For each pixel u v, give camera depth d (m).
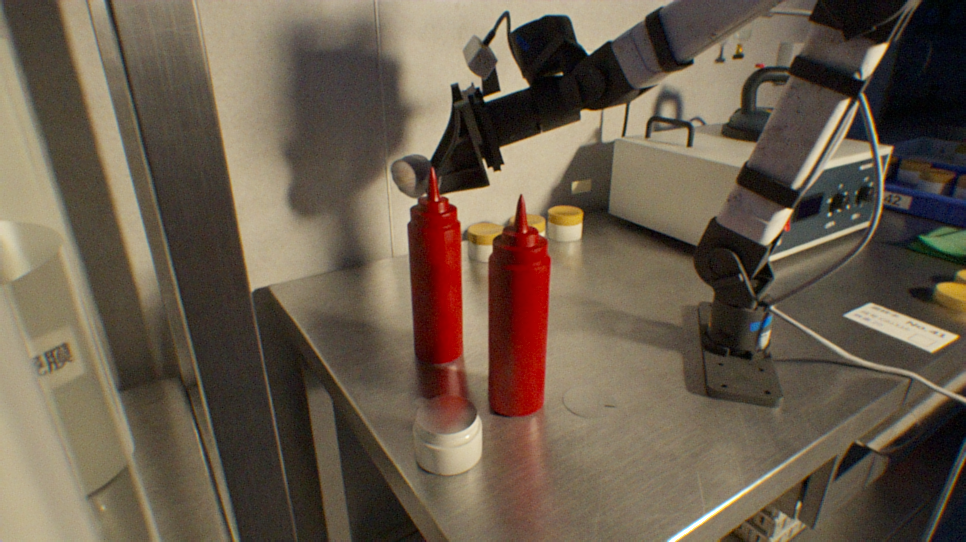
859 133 1.630
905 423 0.612
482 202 0.983
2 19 0.575
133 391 0.692
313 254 0.846
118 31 0.210
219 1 0.672
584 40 0.984
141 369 0.766
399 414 0.544
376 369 0.613
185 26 0.221
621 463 0.485
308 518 1.010
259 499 0.313
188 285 0.254
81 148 0.648
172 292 0.659
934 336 0.676
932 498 1.158
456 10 0.838
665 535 0.418
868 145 0.956
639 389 0.582
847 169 0.885
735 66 1.227
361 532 1.092
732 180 0.830
